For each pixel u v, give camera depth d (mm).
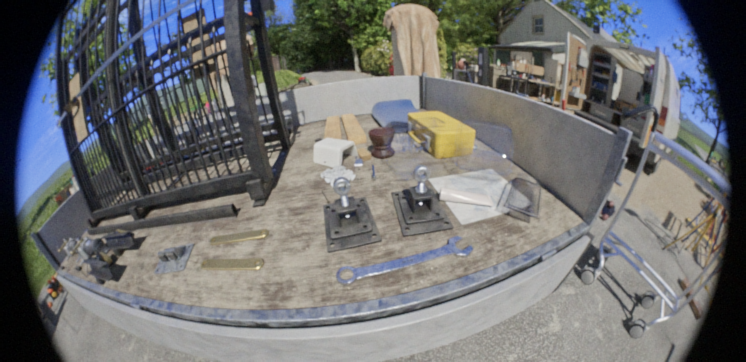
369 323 349
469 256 447
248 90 579
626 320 408
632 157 1984
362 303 378
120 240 432
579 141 451
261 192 680
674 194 892
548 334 600
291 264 470
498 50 7197
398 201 643
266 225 600
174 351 558
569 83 2093
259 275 439
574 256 417
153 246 499
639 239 764
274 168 923
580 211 478
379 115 1382
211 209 604
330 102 1594
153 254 465
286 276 439
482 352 640
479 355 632
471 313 386
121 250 432
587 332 504
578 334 523
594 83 2072
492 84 5143
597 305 590
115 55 304
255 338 311
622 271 659
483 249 457
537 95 5453
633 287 526
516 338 646
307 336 325
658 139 285
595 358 370
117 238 427
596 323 513
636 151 1422
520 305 483
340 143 900
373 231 543
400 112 1478
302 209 659
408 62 4324
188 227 599
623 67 1978
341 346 362
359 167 825
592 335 476
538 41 6826
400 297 383
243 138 633
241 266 451
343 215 595
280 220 618
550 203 556
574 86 2082
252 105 614
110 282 306
